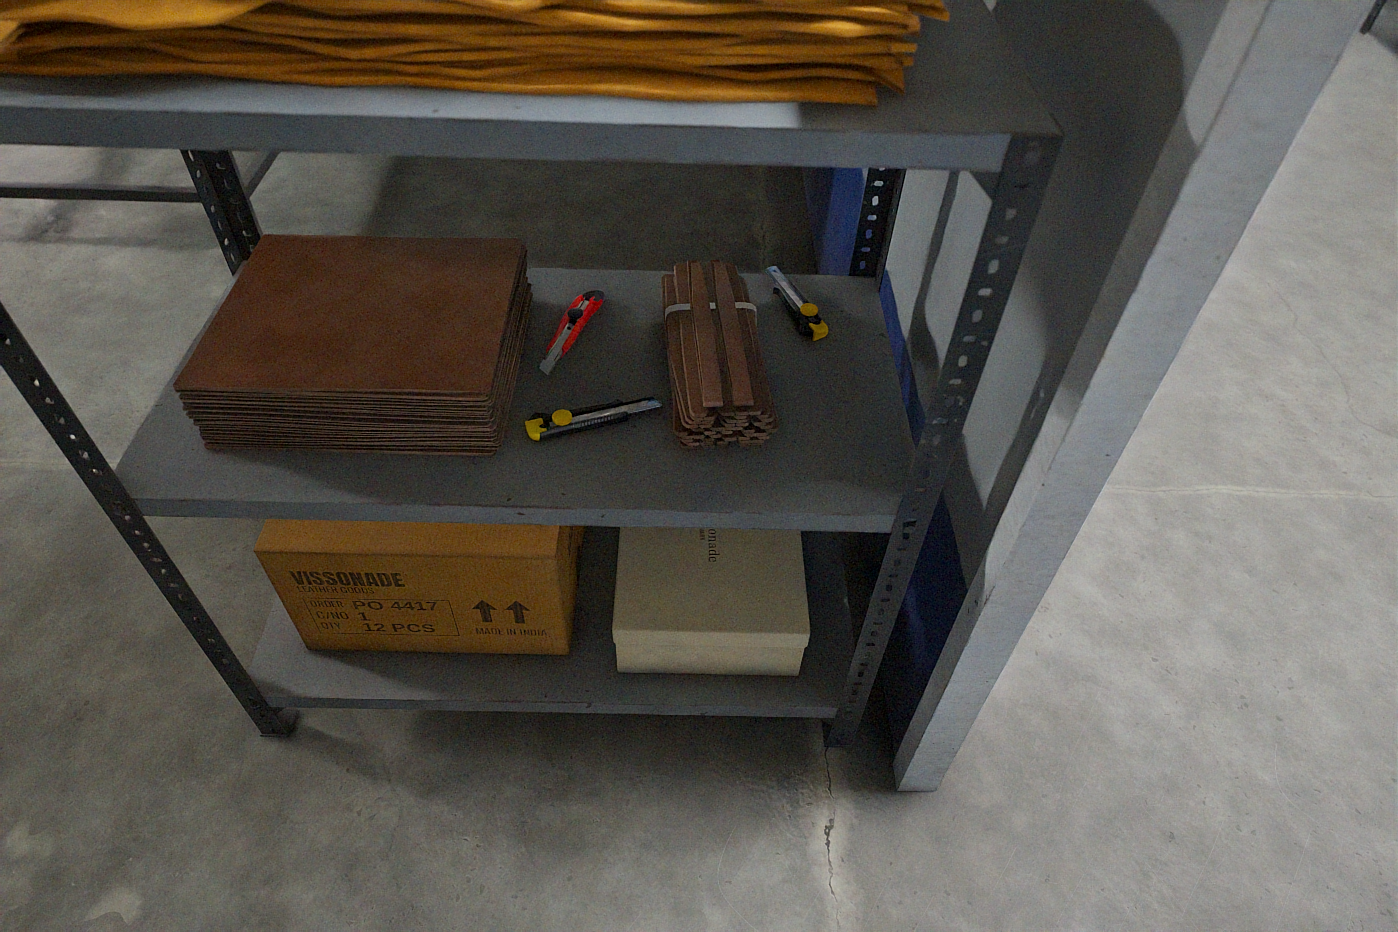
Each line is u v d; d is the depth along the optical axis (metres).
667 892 1.233
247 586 1.564
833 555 1.492
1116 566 1.642
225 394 0.964
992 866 1.267
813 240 2.349
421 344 1.011
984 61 0.744
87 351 1.985
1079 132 0.778
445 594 1.232
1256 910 1.235
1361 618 1.576
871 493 0.999
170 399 1.076
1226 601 1.594
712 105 0.675
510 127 0.656
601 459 1.025
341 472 1.001
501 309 1.058
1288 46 0.539
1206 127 0.582
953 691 1.117
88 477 0.940
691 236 2.365
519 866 1.251
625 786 1.334
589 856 1.263
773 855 1.270
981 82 0.716
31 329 2.033
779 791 1.335
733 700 1.304
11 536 1.627
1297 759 1.390
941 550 1.155
